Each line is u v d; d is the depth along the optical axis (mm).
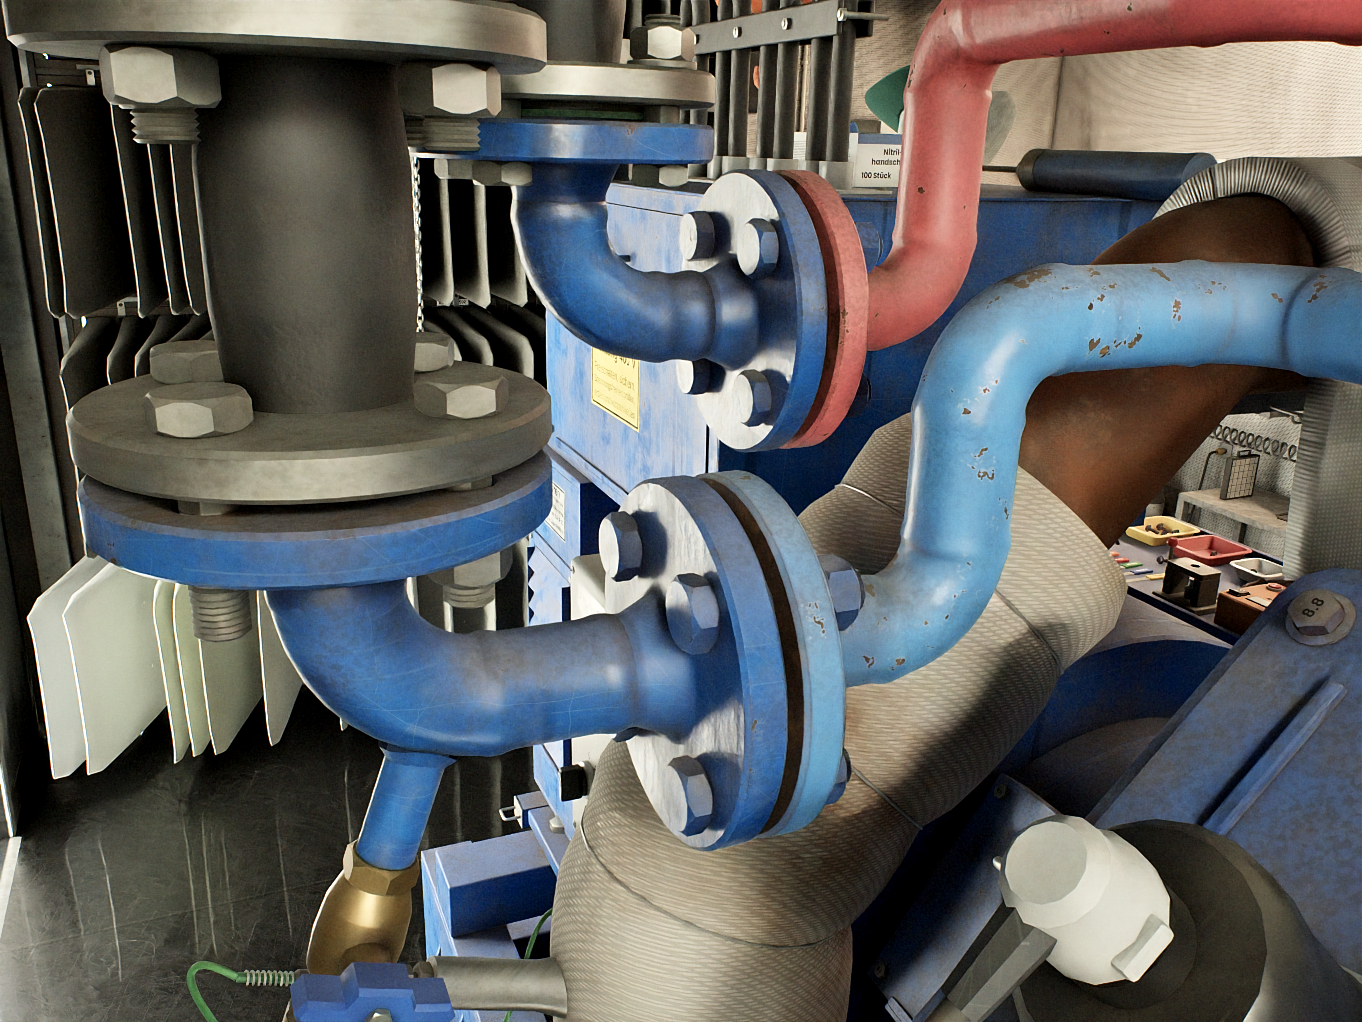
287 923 2632
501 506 324
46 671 2929
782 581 381
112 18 255
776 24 1441
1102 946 201
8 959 2500
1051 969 230
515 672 387
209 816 3034
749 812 383
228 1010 2369
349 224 312
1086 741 1211
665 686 404
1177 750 347
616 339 536
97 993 2408
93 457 300
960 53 550
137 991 2416
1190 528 2663
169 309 3280
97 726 3042
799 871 554
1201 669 1274
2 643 3066
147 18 254
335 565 297
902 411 1411
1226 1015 204
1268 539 4389
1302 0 399
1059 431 592
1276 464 4322
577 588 847
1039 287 432
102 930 2596
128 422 311
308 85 299
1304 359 455
